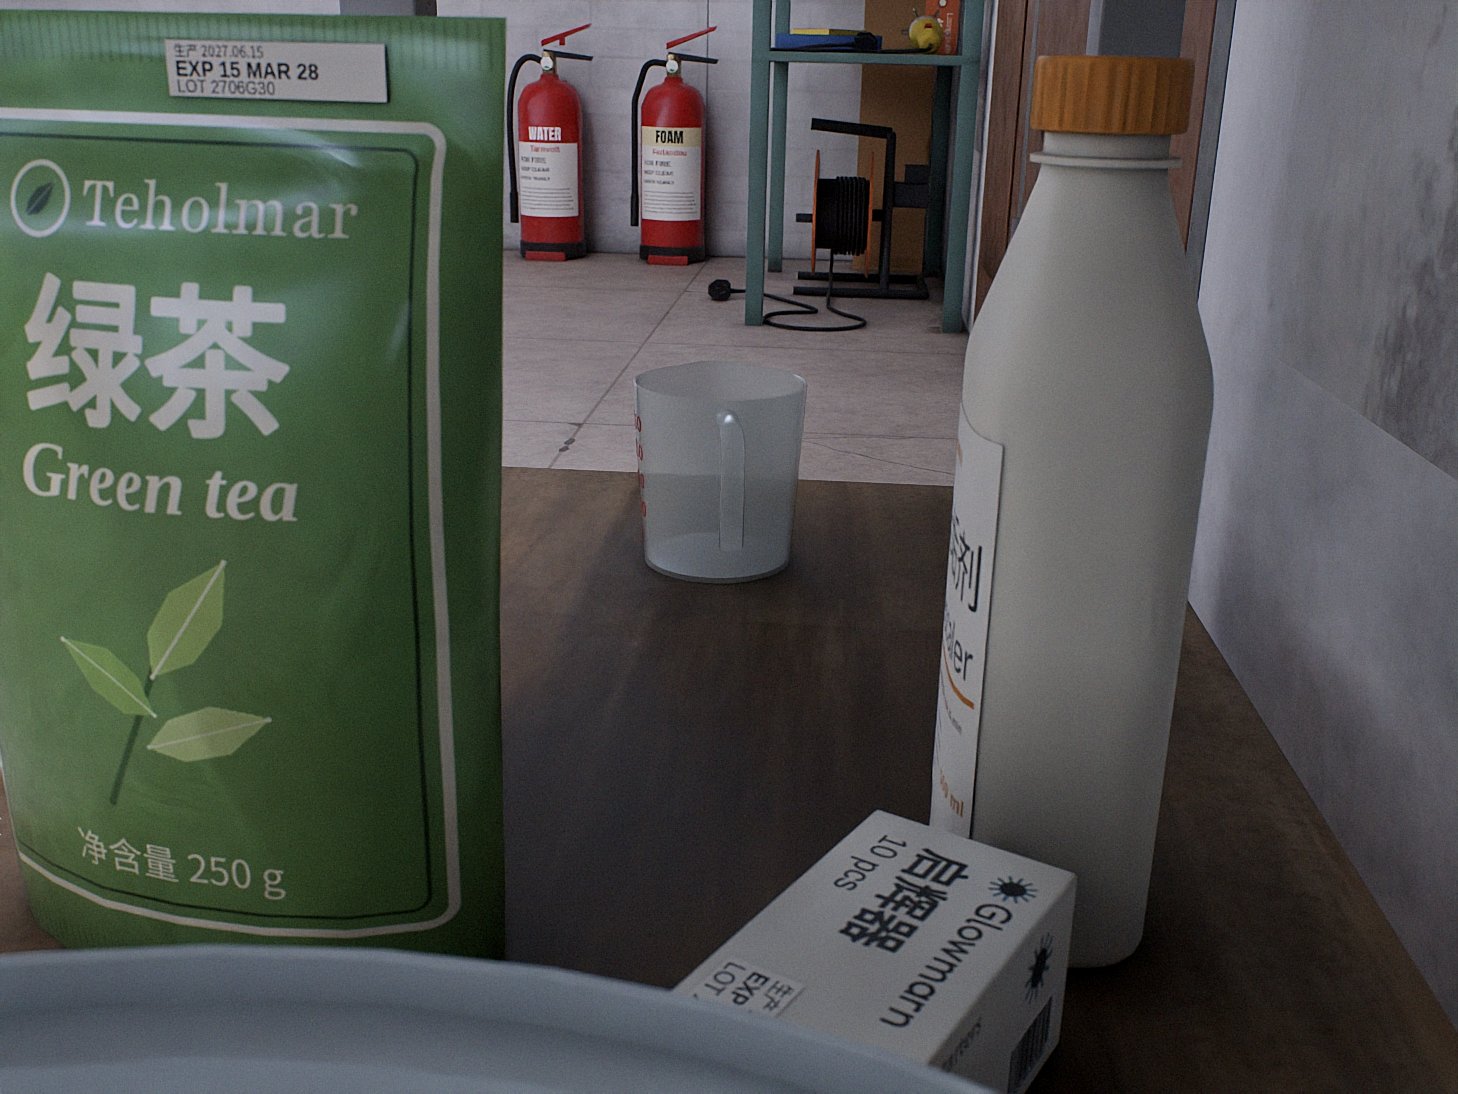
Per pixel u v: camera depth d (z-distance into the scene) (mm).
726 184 3317
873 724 484
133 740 317
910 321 2566
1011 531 319
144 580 306
